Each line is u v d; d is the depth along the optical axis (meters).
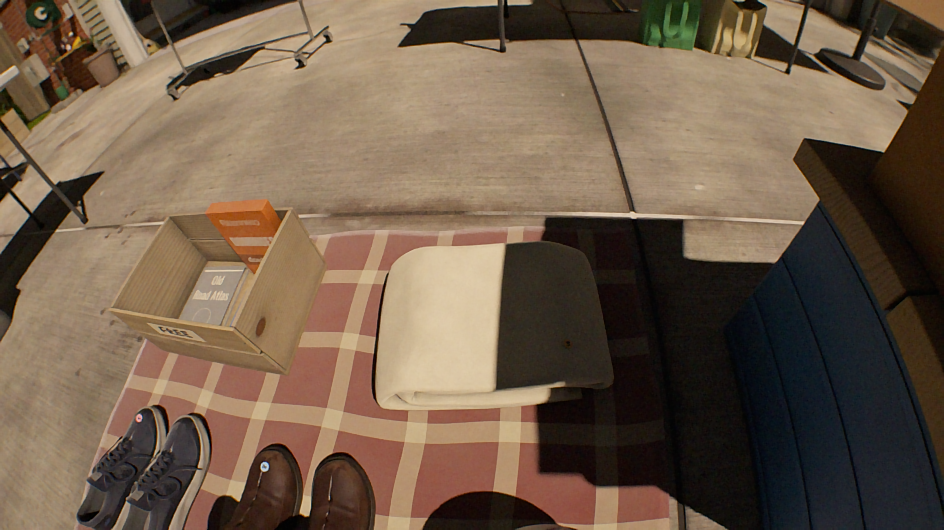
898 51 1.918
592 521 0.470
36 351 0.758
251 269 0.807
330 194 1.024
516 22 1.878
